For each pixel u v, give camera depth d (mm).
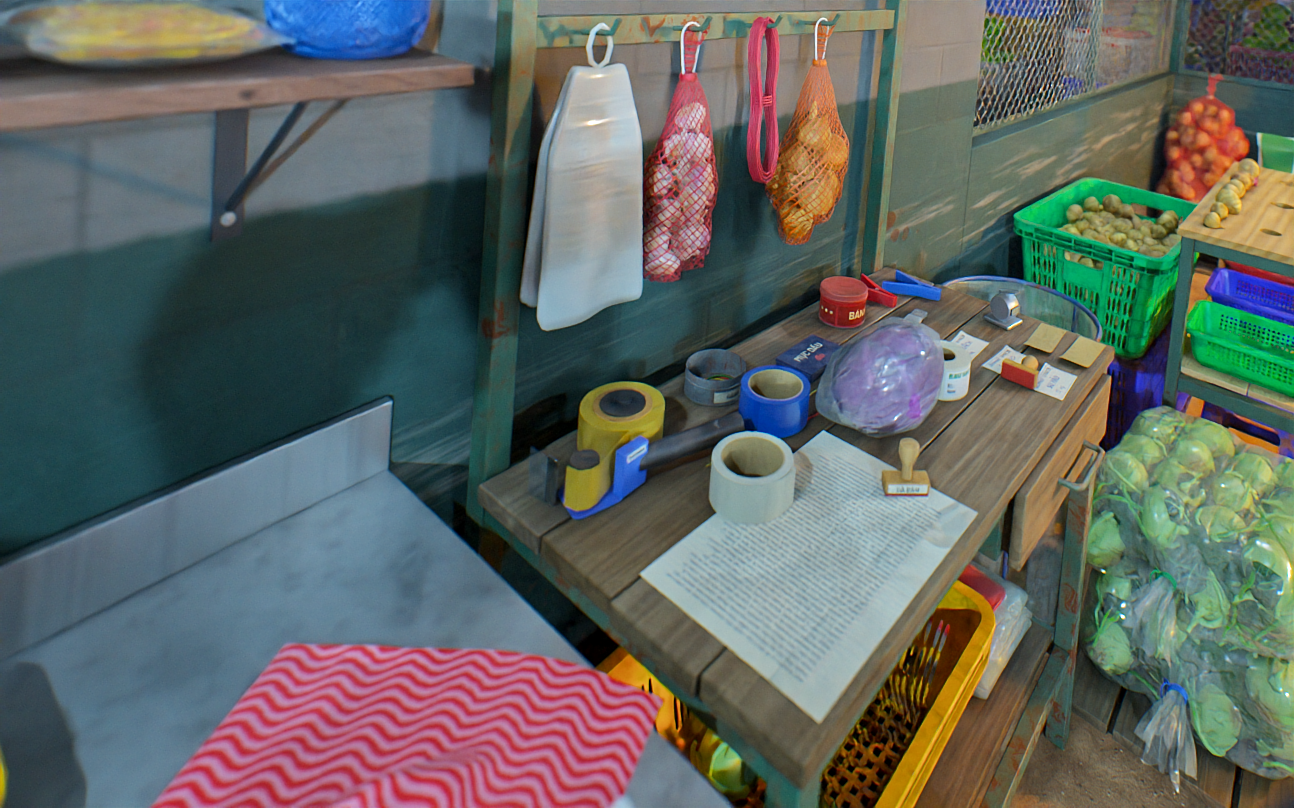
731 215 1366
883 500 966
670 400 1136
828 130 1353
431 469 954
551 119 942
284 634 686
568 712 635
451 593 736
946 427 1137
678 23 1138
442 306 942
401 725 617
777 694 708
